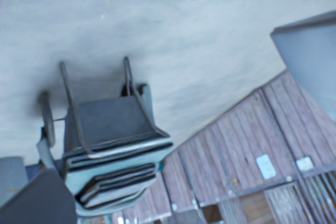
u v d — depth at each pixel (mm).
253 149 3976
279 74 3519
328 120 3057
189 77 2729
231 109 4258
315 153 3234
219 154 4634
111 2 1481
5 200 2933
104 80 2237
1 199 2928
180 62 2374
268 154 3752
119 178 1715
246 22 2116
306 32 53
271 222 5964
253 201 6007
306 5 2170
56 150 3496
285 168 3541
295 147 3454
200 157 5233
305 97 3258
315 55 55
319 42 51
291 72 72
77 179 1637
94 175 1680
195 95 3270
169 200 6432
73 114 1709
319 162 3205
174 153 6058
